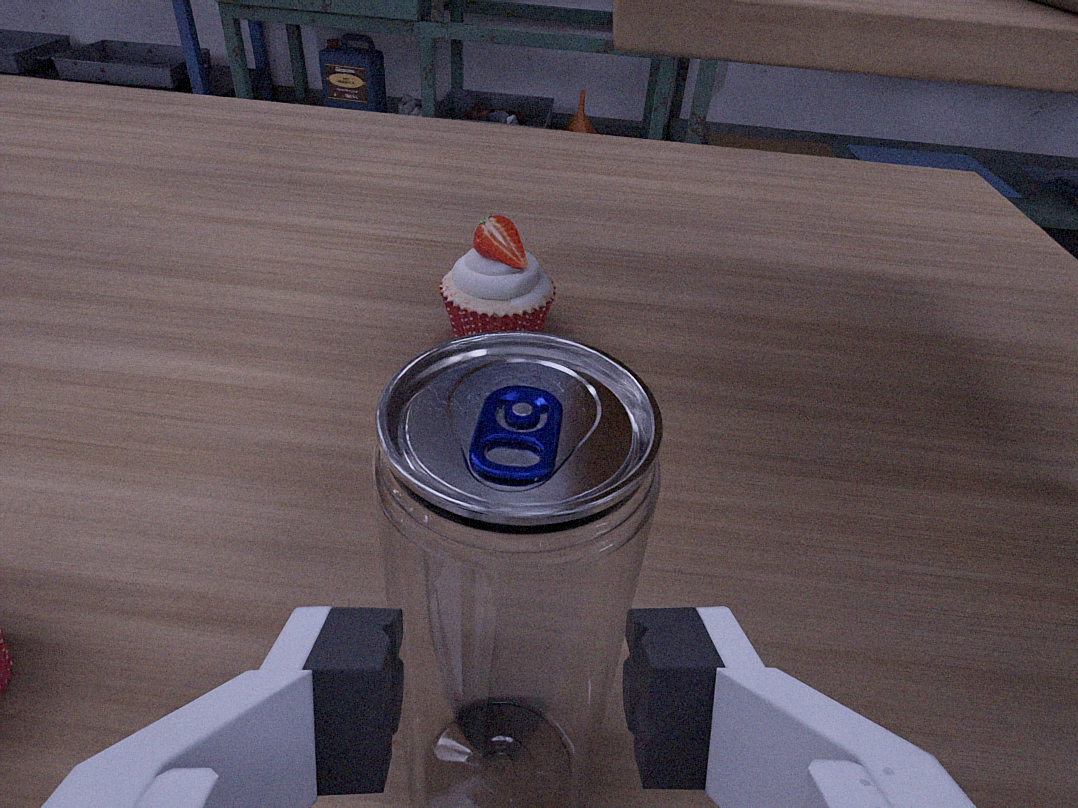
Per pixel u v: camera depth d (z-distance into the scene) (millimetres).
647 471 120
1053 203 2216
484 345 150
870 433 384
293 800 81
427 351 143
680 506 329
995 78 102
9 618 259
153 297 443
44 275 455
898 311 498
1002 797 233
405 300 462
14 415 347
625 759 234
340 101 2379
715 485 342
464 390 140
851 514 333
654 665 85
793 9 99
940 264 566
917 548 319
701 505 331
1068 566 316
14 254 474
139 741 68
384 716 89
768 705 78
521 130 770
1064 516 342
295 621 92
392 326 436
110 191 566
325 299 456
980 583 305
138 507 306
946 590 300
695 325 463
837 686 261
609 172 683
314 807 216
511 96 2545
